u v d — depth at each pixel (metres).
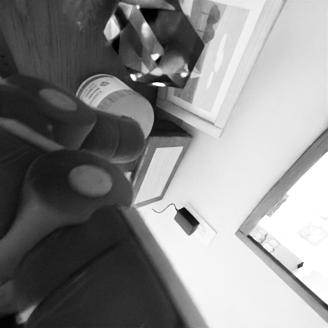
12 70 0.244
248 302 0.510
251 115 0.407
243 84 0.294
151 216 0.746
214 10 0.288
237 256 0.502
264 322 0.491
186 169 0.565
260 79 0.386
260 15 0.256
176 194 0.618
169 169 0.443
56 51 0.259
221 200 0.499
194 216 0.572
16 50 0.240
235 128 0.435
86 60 0.284
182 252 0.653
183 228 0.565
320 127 0.340
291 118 0.363
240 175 0.449
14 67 0.244
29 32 0.238
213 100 0.336
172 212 0.650
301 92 0.348
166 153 0.394
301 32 0.339
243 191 0.452
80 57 0.278
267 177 0.409
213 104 0.339
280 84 0.366
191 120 0.369
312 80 0.337
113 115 0.058
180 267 0.676
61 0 0.240
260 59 0.381
